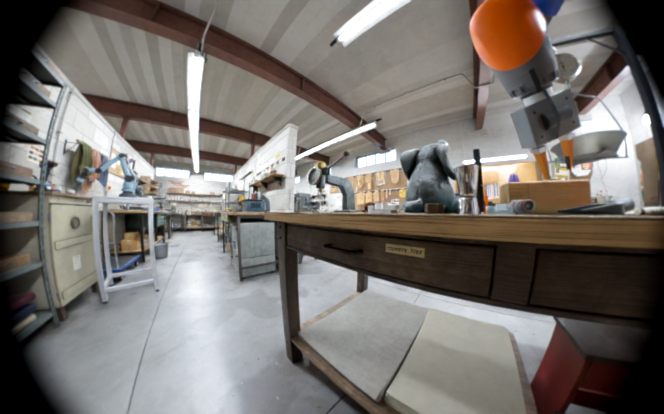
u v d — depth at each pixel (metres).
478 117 2.055
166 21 0.690
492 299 0.187
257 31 1.153
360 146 4.556
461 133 2.678
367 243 0.373
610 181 0.913
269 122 3.144
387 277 0.330
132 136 2.543
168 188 4.641
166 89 1.617
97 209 0.673
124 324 0.573
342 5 0.949
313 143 4.383
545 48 0.106
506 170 2.137
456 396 0.278
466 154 2.654
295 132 2.112
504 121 2.071
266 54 1.470
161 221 2.591
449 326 0.598
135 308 0.749
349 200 0.846
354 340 0.610
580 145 0.257
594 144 0.217
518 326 0.675
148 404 0.261
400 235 0.313
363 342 0.595
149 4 0.532
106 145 1.201
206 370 0.508
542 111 0.161
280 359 0.673
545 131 0.169
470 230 0.180
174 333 0.671
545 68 0.121
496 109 2.042
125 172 0.935
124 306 0.719
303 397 0.472
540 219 0.119
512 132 1.997
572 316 0.099
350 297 1.078
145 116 1.833
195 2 0.693
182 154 3.822
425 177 0.347
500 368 0.315
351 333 0.658
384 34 1.233
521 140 0.215
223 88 1.935
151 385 0.334
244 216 1.664
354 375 0.428
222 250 2.853
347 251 0.370
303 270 2.110
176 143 3.452
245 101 2.346
